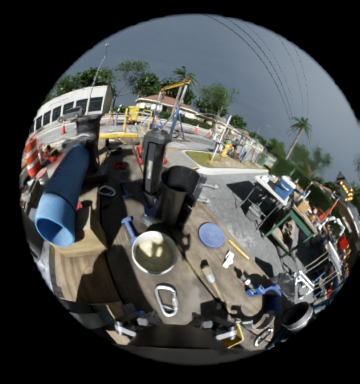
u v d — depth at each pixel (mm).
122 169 599
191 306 198
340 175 1530
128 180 544
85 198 337
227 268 339
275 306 155
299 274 745
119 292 161
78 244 148
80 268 138
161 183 325
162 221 411
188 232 429
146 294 193
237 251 415
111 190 433
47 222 67
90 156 295
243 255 400
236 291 262
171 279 260
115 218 350
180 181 508
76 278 99
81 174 207
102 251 226
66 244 100
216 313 185
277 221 1728
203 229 451
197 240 411
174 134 5652
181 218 380
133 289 189
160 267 236
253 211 1768
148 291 203
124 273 217
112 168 571
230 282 292
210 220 521
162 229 400
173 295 210
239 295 248
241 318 162
